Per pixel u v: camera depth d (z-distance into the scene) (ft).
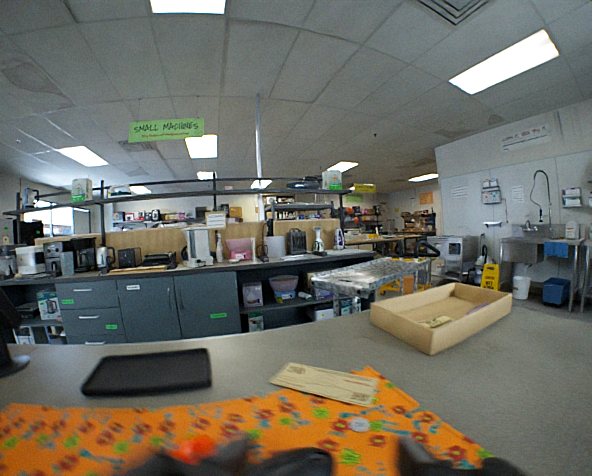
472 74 5.900
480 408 0.654
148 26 3.851
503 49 4.238
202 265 5.999
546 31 3.053
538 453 0.370
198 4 3.618
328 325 1.778
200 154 14.601
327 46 5.576
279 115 10.228
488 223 10.832
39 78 3.962
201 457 0.219
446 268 13.330
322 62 6.374
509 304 1.426
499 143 9.681
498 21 3.362
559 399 0.517
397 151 15.707
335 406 0.862
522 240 7.806
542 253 7.628
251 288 6.715
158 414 0.769
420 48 5.199
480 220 11.677
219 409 0.854
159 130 7.339
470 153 11.690
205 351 1.343
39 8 2.199
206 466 0.206
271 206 8.722
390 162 18.761
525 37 3.508
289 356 1.336
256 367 1.219
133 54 4.656
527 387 0.656
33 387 0.707
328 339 1.534
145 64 5.236
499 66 5.055
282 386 1.037
